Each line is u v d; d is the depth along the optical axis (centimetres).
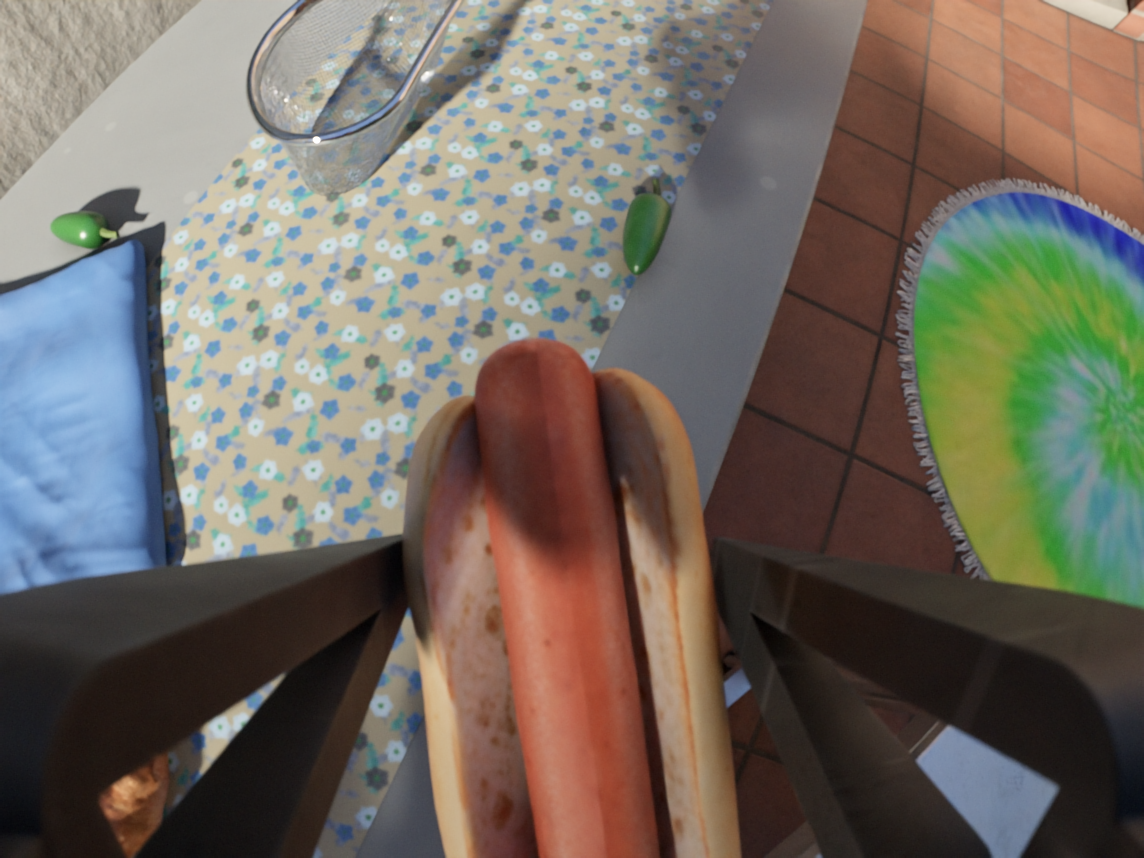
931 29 170.7
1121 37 184.7
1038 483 116.3
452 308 36.4
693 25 47.2
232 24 45.5
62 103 43.2
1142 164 159.0
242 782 5.9
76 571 27.5
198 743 27.2
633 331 36.7
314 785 6.2
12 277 35.8
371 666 8.3
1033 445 119.3
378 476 32.8
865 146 145.3
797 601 7.5
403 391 34.5
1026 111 160.8
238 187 38.8
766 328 37.4
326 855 25.9
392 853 26.3
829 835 6.1
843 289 129.0
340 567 7.2
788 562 8.0
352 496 32.3
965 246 136.4
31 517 29.4
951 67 163.8
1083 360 128.4
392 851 26.4
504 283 37.2
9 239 36.9
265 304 35.8
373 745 28.1
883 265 132.2
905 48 164.3
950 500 113.9
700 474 34.0
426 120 41.5
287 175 39.3
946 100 156.9
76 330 33.0
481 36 45.0
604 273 37.8
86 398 31.9
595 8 47.1
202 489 31.8
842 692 7.6
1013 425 120.6
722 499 111.7
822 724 7.1
